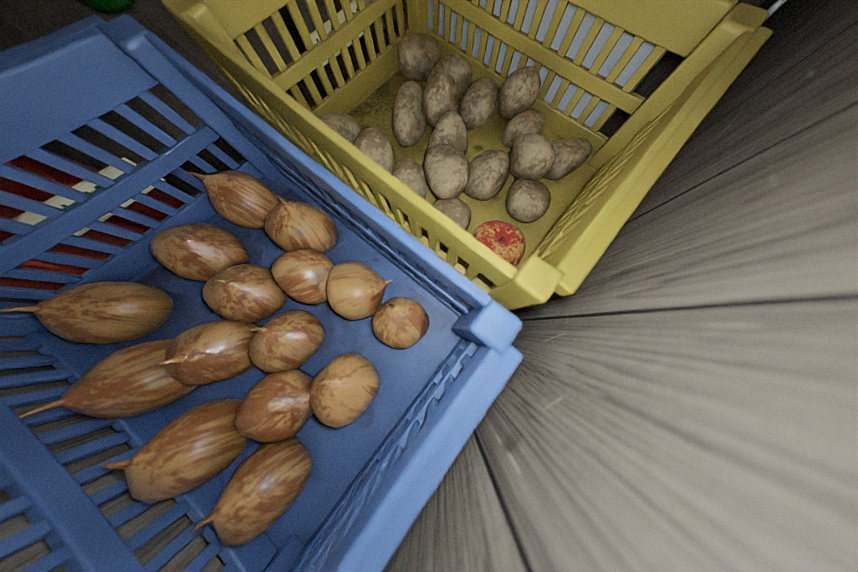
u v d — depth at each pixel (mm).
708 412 87
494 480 157
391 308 217
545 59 297
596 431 116
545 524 106
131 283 254
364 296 218
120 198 243
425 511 200
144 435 231
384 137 256
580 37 301
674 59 698
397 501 113
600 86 282
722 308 112
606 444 108
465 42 395
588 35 259
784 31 318
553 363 190
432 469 117
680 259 154
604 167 308
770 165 154
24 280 293
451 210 267
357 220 215
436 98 280
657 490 83
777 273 103
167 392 218
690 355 105
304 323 234
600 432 114
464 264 302
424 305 288
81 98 197
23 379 218
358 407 209
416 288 293
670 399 99
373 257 304
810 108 166
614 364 136
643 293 160
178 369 197
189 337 206
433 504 196
